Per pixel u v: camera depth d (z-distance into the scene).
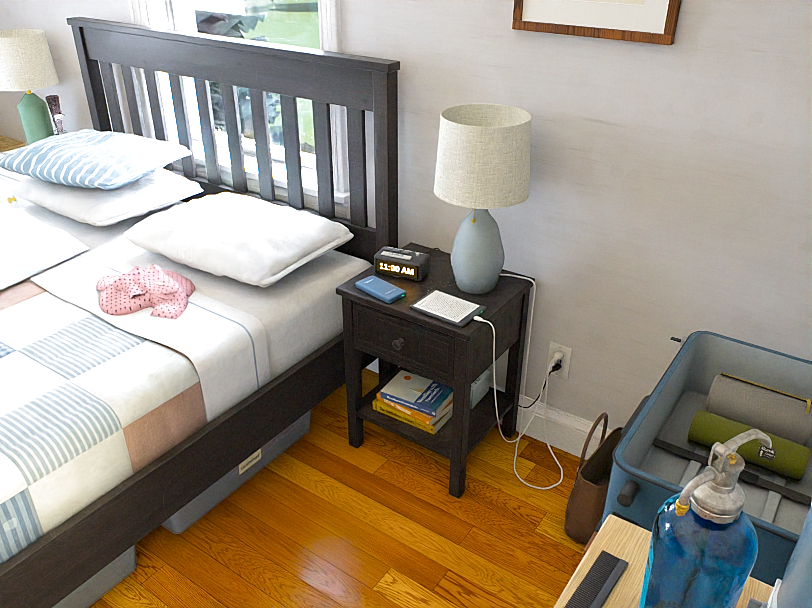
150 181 2.482
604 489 1.828
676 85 1.634
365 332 2.022
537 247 2.027
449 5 1.881
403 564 1.872
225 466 1.883
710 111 1.614
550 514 2.026
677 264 1.806
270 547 1.921
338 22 2.098
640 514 1.222
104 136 2.569
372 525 1.989
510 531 1.971
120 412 1.605
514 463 2.202
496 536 1.955
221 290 2.069
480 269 1.900
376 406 2.194
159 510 1.724
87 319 1.917
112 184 2.266
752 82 1.541
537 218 1.989
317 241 2.139
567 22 1.707
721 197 1.677
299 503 2.062
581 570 0.946
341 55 2.034
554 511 2.036
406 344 1.945
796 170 1.561
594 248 1.924
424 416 2.096
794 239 1.621
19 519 1.449
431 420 2.084
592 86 1.748
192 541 1.938
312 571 1.852
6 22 3.149
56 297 2.022
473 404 2.207
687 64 1.602
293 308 2.024
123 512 1.629
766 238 1.656
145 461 1.695
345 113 2.237
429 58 1.981
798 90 1.497
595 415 2.149
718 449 0.691
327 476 2.159
